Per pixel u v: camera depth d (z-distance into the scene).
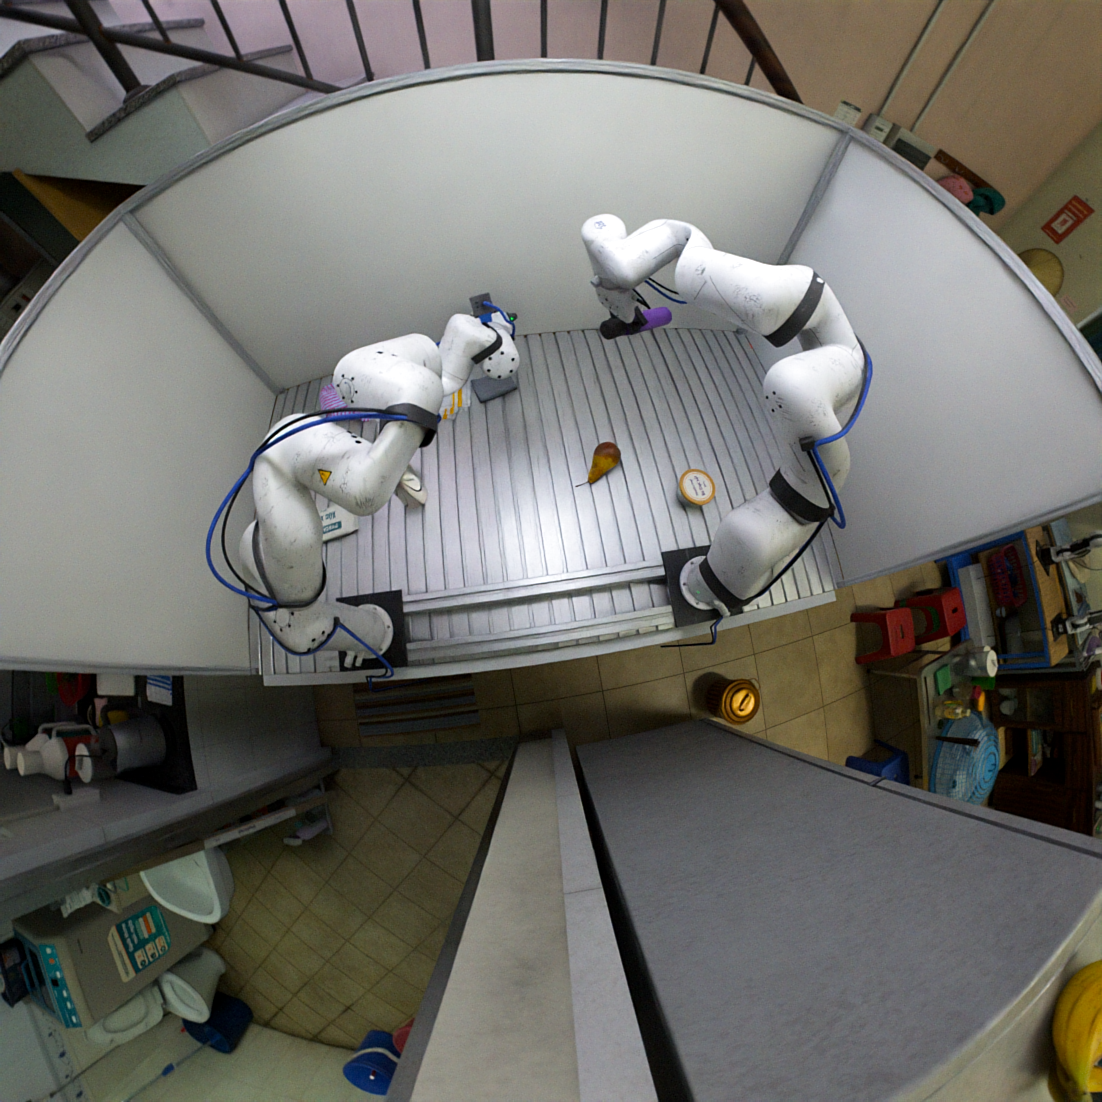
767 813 0.580
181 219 0.371
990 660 0.918
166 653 0.527
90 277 0.269
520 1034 0.164
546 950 0.285
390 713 1.563
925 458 0.531
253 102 0.349
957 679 1.116
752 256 0.768
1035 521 0.289
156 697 0.764
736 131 0.416
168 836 0.497
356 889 1.308
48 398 0.253
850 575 0.832
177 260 0.452
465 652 0.782
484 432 0.964
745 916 0.321
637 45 0.546
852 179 0.411
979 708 1.029
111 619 0.400
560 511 0.906
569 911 0.352
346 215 0.549
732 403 0.999
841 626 1.656
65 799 0.351
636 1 0.387
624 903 0.446
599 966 0.243
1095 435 0.169
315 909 1.249
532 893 0.413
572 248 0.764
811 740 1.506
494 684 1.609
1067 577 0.875
